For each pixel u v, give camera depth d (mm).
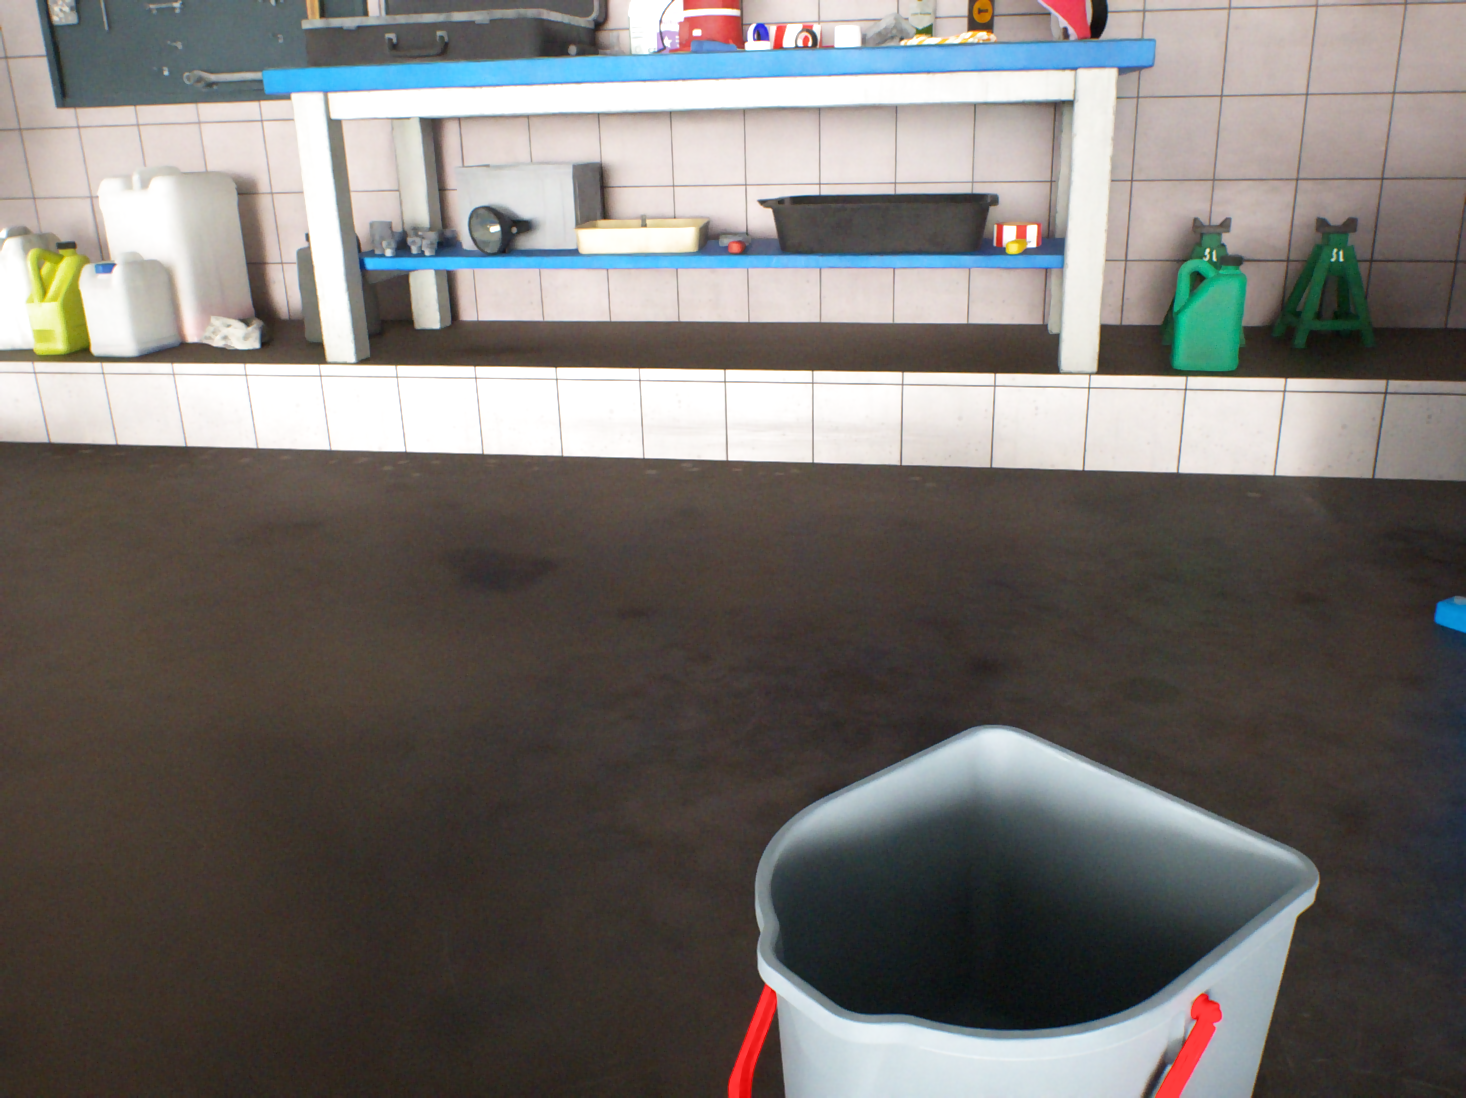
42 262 3287
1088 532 2302
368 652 1853
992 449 2725
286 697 1712
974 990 1084
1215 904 891
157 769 1526
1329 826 1345
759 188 3292
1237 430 2614
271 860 1331
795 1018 767
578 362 2900
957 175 3189
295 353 3113
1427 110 2940
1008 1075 699
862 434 2768
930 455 2755
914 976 1032
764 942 765
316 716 1655
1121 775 947
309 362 2988
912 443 2754
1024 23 3040
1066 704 1639
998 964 1066
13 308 3239
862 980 988
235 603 2057
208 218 3309
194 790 1476
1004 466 2733
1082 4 2456
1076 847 982
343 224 2872
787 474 2720
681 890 1264
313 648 1872
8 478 2845
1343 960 1133
